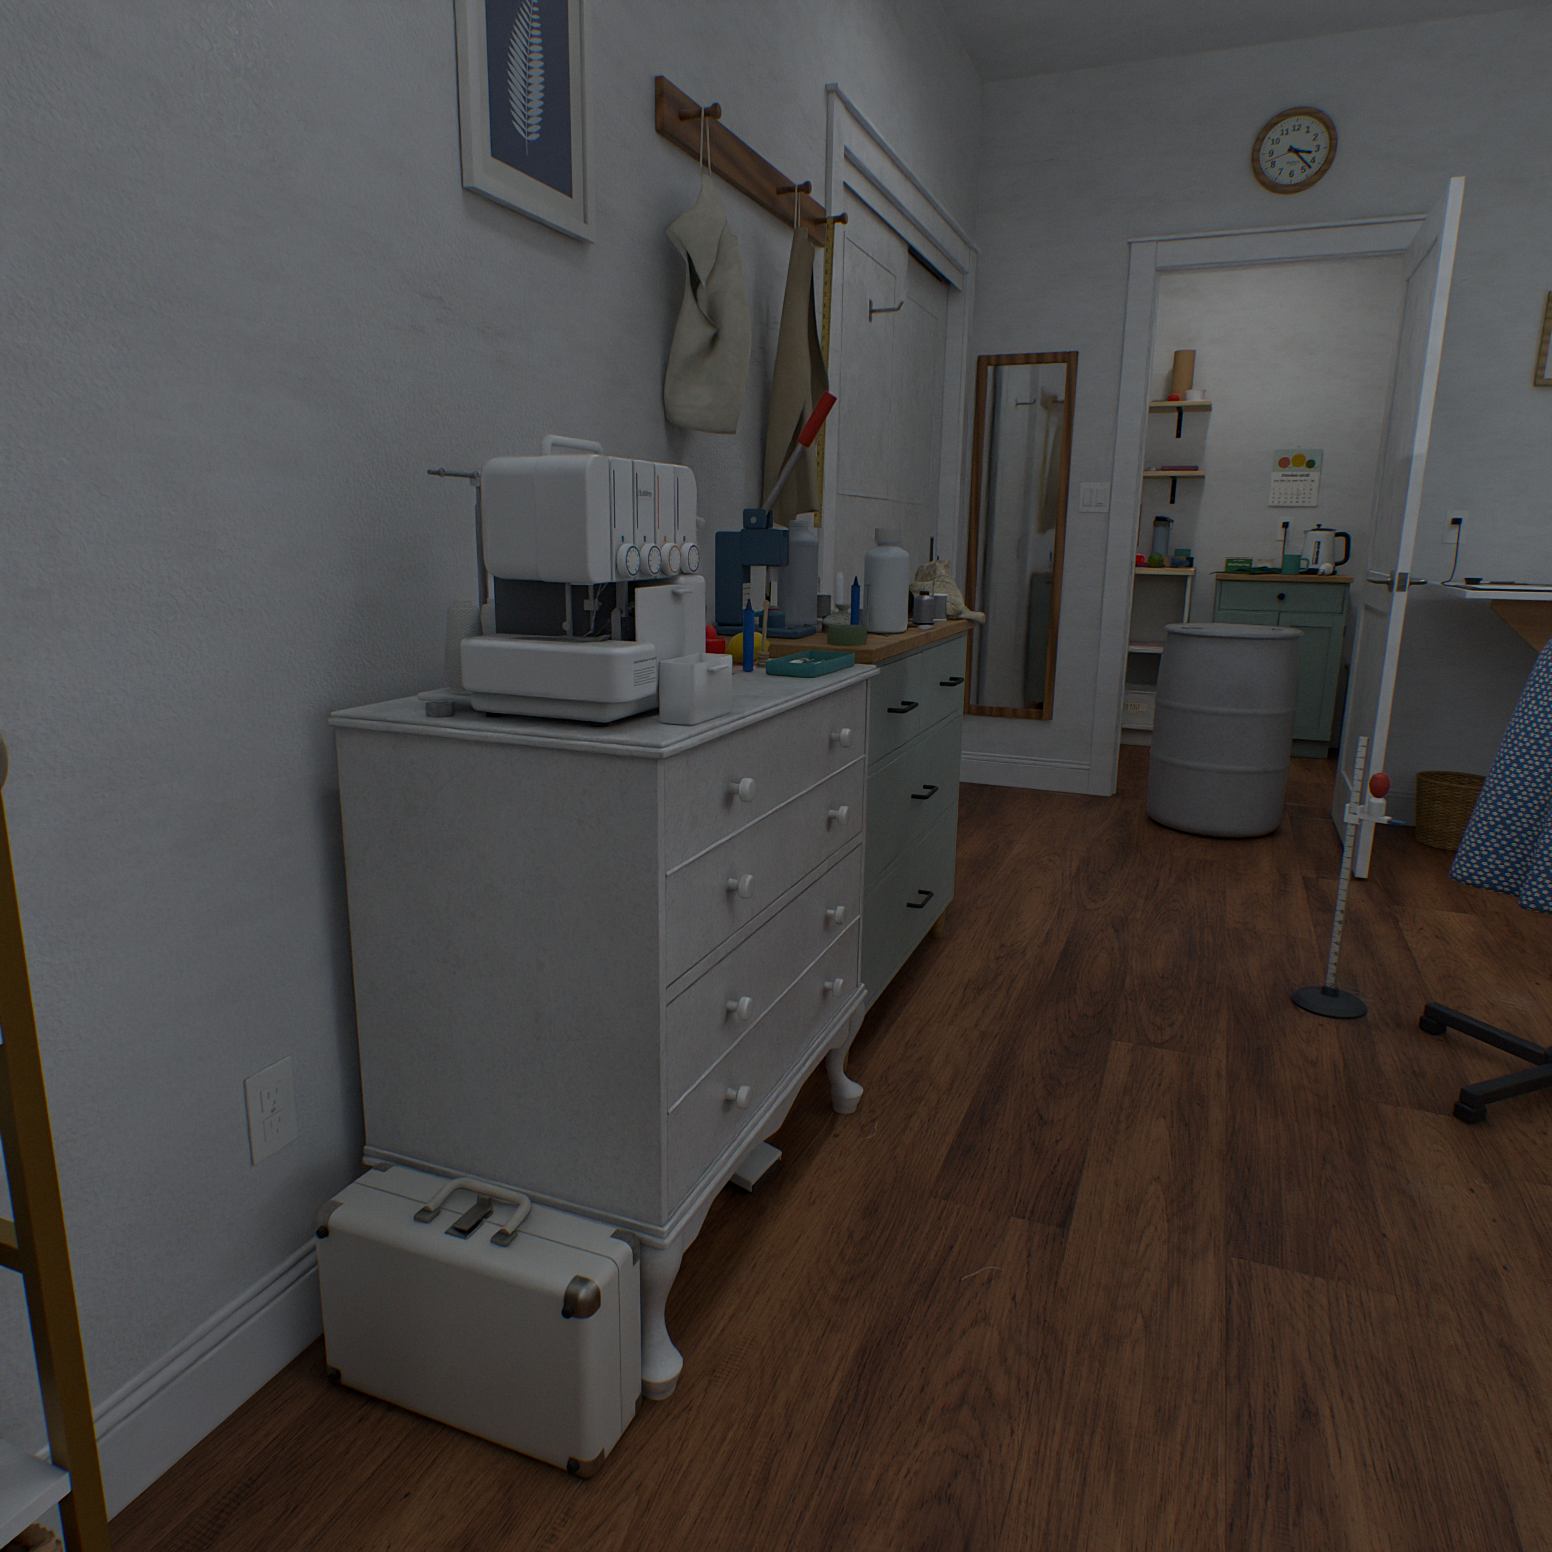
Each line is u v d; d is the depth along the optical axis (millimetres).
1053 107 4093
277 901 1325
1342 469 5369
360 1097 1495
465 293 1537
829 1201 1750
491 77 1523
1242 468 5534
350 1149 1486
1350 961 2777
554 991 1283
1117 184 4063
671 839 1221
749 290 2406
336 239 1312
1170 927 3001
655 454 2085
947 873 2807
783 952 1598
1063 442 4291
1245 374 5446
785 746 1525
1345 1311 1517
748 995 1485
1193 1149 1914
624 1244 1258
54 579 1035
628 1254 1253
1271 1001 2530
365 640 1421
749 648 1738
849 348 3121
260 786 1285
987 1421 1321
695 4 2063
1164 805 3980
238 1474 1232
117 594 1095
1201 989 2592
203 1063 1247
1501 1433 1313
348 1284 1311
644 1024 1243
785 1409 1334
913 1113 2020
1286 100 3814
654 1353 1347
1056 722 4541
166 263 1110
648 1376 1331
